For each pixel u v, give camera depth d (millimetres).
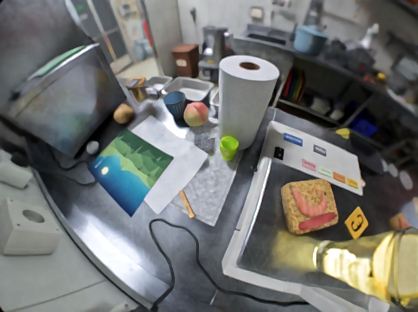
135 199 327
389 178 336
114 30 2009
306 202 180
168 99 448
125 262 222
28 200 163
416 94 805
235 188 348
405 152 1438
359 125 1333
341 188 222
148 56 3109
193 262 255
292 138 334
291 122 473
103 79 397
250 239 188
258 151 406
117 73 2674
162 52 1724
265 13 1217
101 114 451
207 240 282
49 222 131
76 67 283
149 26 1293
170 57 1933
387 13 495
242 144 378
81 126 383
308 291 131
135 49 2629
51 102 252
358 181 268
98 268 171
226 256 219
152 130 451
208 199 330
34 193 200
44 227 113
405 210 259
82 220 260
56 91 255
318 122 1724
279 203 216
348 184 263
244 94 233
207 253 267
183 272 242
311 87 1783
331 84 1564
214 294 219
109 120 493
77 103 338
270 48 1125
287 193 199
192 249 271
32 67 320
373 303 124
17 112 166
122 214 305
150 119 481
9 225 65
